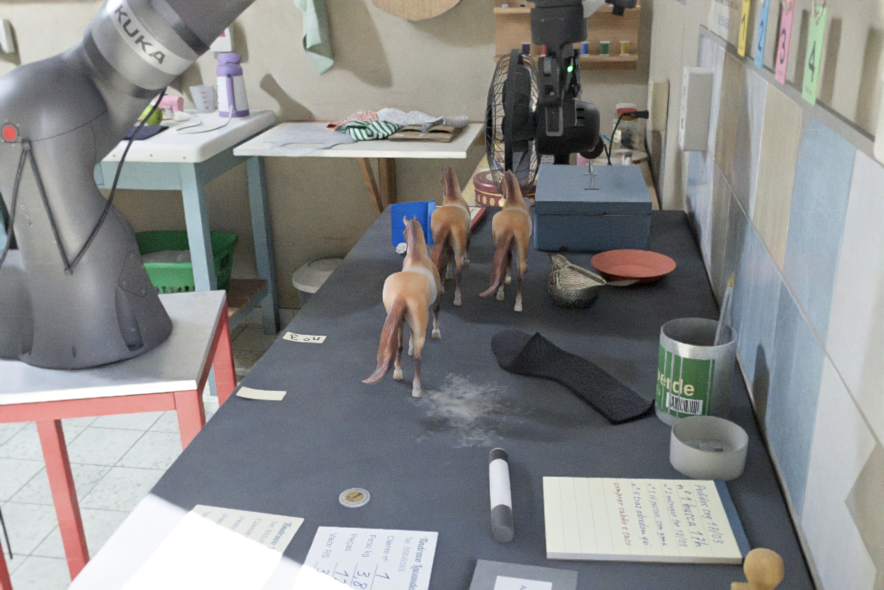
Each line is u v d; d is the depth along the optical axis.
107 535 2.140
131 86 1.223
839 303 0.589
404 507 0.741
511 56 1.651
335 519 0.727
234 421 0.887
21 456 2.498
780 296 0.767
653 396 0.916
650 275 1.253
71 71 1.244
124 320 1.349
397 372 0.953
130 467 2.432
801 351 0.689
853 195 0.568
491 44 2.853
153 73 1.200
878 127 0.432
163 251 2.990
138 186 2.604
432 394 0.932
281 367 1.003
